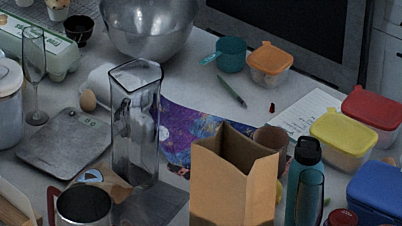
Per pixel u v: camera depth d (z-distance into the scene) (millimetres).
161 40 3001
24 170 2748
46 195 2683
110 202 2463
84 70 3072
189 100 2988
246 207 2410
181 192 2710
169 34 2997
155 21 3210
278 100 3004
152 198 2690
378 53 4307
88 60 3108
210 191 2471
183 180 2745
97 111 2937
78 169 2729
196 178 2478
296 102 2986
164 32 3199
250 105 2982
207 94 3011
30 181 2718
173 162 2786
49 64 2995
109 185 2559
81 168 2733
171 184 2732
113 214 2641
